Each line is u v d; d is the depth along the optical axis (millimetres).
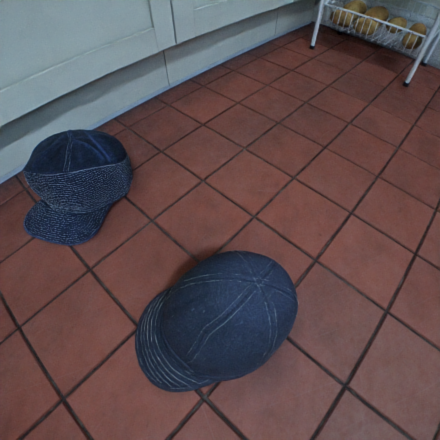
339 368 389
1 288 452
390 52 1051
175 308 331
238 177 613
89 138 485
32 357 390
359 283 468
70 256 493
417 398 360
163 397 366
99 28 526
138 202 568
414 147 688
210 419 351
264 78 879
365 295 458
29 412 346
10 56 436
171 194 582
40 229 507
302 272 480
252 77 882
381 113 776
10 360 385
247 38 967
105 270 478
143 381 377
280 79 877
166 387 363
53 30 464
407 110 792
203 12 686
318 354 401
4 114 478
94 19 508
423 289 459
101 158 472
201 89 833
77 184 453
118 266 483
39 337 408
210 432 342
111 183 504
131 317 435
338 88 852
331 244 514
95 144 478
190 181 604
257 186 598
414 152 676
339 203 572
